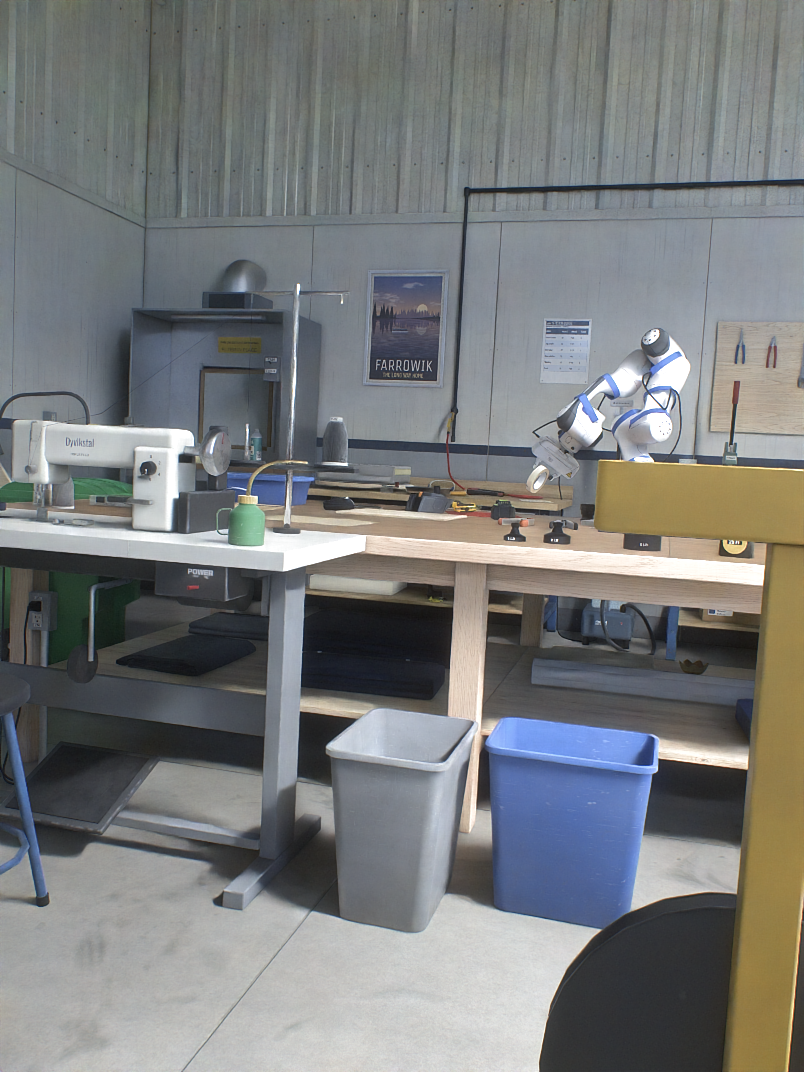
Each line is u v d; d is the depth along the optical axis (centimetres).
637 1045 75.3
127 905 202.4
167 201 622.3
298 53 591.0
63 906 200.5
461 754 208.2
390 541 241.6
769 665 64.7
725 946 73.0
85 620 411.3
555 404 561.4
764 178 522.2
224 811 257.7
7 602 411.2
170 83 616.1
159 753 303.4
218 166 611.5
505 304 565.6
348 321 593.2
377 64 578.3
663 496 63.9
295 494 359.6
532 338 562.5
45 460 229.3
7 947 183.3
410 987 176.6
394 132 578.3
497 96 559.8
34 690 245.2
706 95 528.3
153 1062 151.4
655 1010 74.8
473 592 246.0
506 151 559.2
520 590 244.6
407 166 576.0
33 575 283.0
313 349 585.6
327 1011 167.7
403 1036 161.6
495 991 176.8
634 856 199.0
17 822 243.1
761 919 65.9
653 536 238.7
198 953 184.7
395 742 228.3
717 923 73.0
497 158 560.7
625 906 201.1
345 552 227.9
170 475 219.1
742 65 521.9
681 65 530.8
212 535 219.9
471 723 222.6
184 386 609.7
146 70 617.6
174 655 306.1
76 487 402.7
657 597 235.3
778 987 65.9
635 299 544.9
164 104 619.0
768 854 65.5
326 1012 167.3
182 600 238.2
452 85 564.7
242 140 605.0
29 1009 163.7
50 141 526.5
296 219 596.9
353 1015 166.9
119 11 584.2
